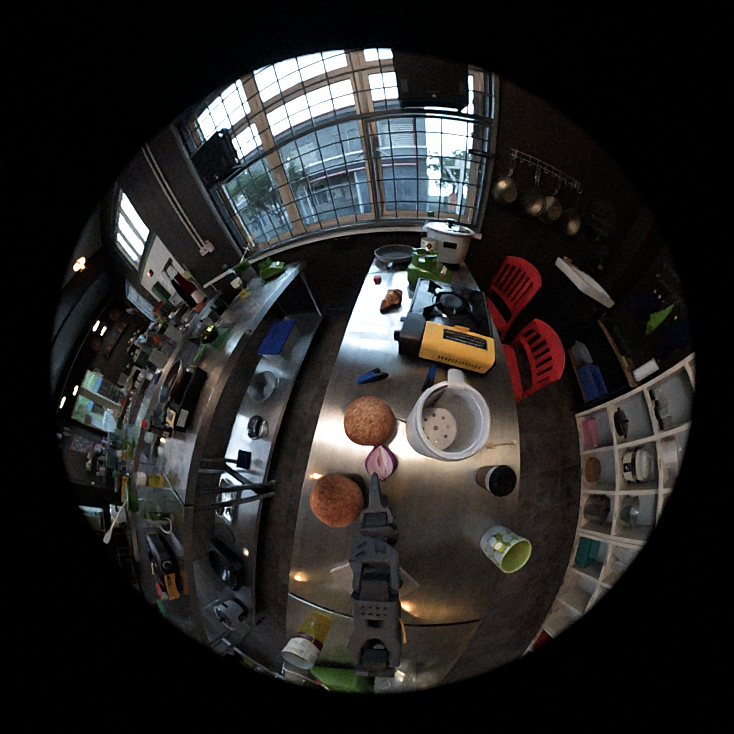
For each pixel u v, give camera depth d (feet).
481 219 2.003
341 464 1.149
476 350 1.131
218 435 4.045
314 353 5.131
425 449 0.673
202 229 2.246
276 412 3.554
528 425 3.042
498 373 1.326
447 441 0.978
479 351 1.123
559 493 1.821
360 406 0.990
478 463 0.992
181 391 1.522
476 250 2.784
